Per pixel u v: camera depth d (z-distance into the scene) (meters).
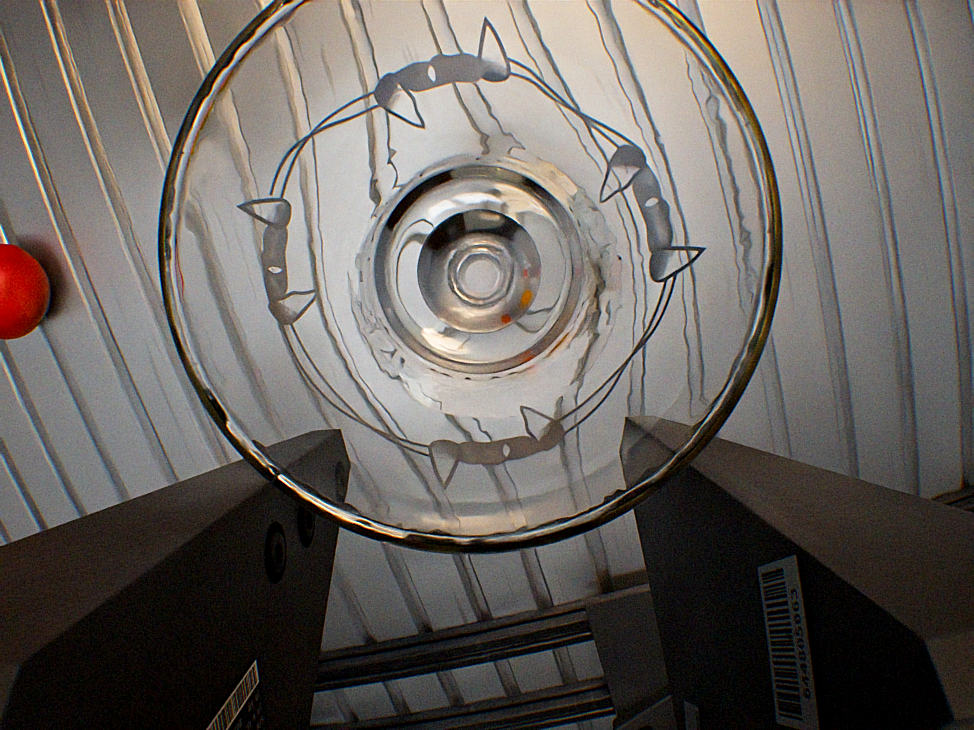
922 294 0.339
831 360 0.366
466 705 0.439
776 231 0.080
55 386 0.388
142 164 0.343
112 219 0.354
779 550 0.055
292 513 0.093
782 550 0.054
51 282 0.367
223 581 0.067
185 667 0.057
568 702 0.413
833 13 0.299
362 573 0.413
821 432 0.367
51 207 0.355
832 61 0.307
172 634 0.055
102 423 0.393
